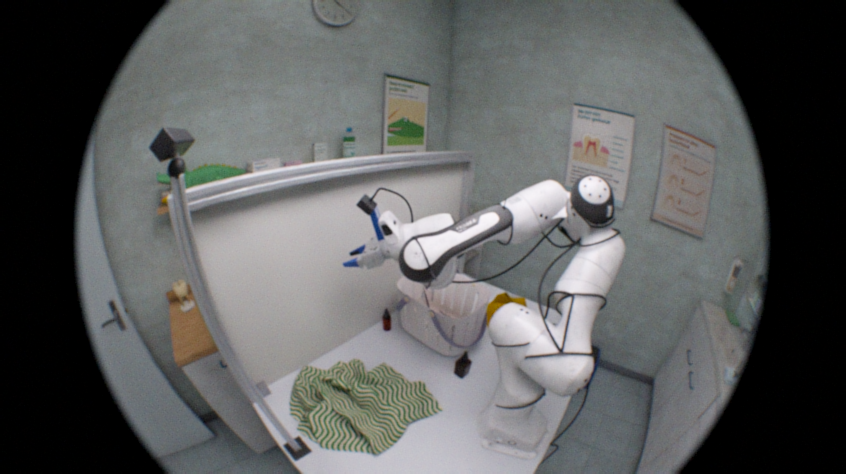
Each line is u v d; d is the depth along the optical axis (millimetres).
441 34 1628
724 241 794
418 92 1660
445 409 657
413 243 533
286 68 961
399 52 1423
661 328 1238
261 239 563
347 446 516
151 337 691
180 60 527
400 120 1625
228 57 715
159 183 597
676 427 545
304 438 513
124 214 533
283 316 663
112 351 375
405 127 1678
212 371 656
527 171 1715
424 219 648
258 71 862
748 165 486
